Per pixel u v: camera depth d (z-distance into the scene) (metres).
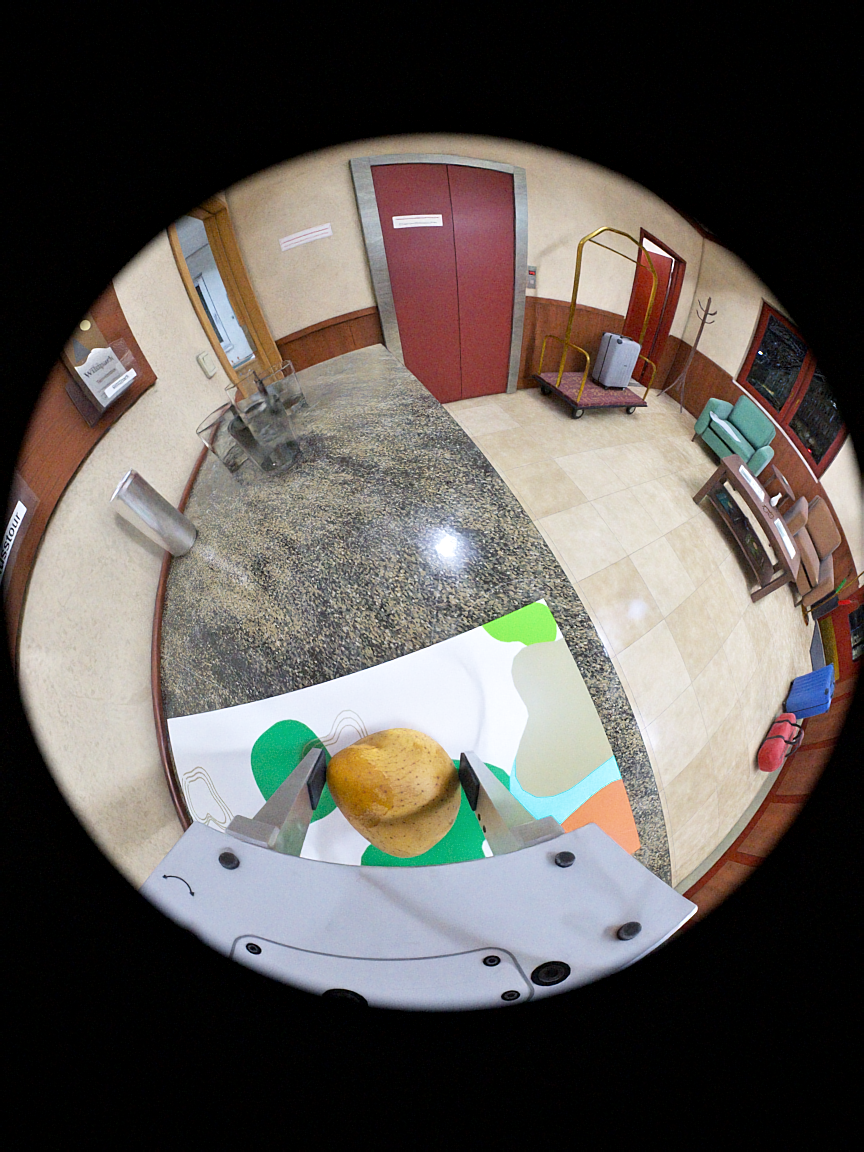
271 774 0.143
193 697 0.174
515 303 1.161
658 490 1.350
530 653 0.176
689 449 1.573
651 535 1.203
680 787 0.588
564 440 1.587
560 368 1.464
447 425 0.304
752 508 0.792
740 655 0.793
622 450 1.534
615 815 0.109
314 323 1.002
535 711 0.158
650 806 0.105
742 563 1.035
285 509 0.265
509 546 0.219
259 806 0.128
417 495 0.253
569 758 0.139
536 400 1.854
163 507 0.203
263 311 0.773
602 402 1.525
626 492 1.350
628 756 0.132
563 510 1.314
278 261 0.521
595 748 0.139
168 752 0.139
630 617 1.023
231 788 0.132
